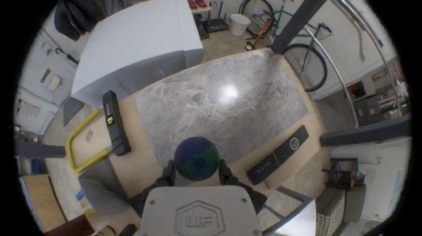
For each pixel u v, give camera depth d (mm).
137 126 268
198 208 91
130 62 346
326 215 851
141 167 256
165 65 430
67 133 971
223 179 155
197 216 82
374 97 992
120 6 521
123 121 265
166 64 426
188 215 83
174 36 381
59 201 685
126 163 252
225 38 1440
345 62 687
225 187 115
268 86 321
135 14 388
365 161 709
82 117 1054
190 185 264
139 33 369
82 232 135
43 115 637
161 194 100
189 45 381
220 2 1129
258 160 290
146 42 365
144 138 267
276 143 302
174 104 283
